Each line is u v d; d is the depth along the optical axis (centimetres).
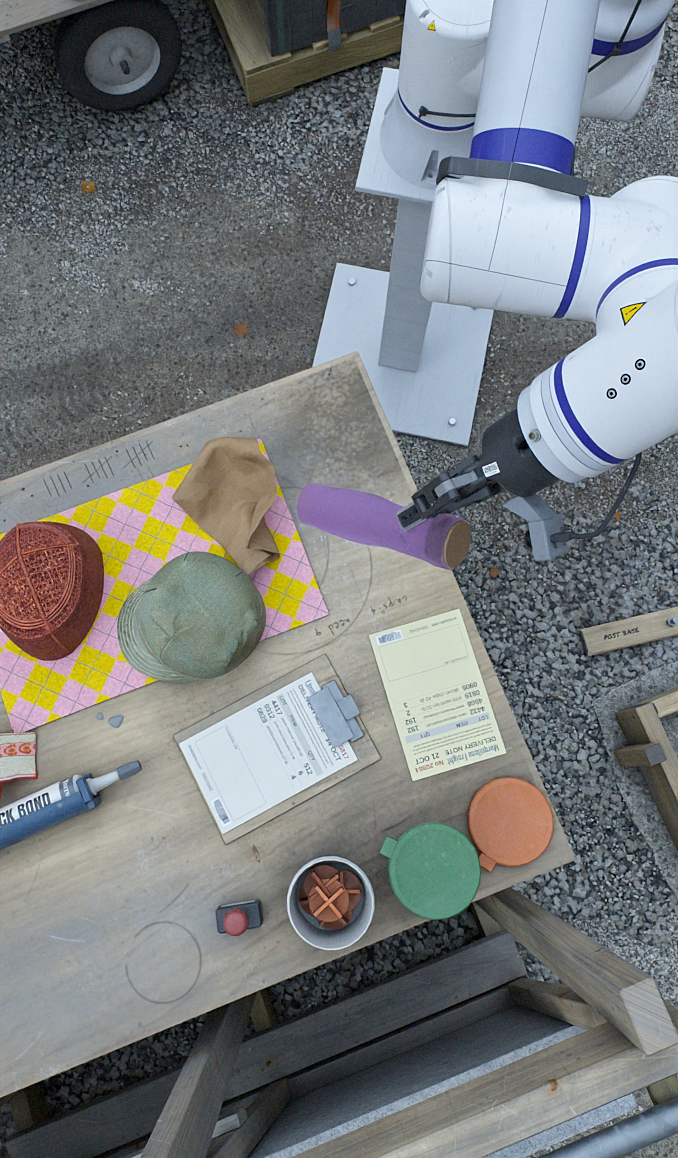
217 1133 120.4
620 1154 83.6
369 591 126.8
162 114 234.9
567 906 189.9
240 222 226.7
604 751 196.8
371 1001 174.1
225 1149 109.3
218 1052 123.9
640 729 186.0
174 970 116.0
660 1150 179.0
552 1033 119.2
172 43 218.0
